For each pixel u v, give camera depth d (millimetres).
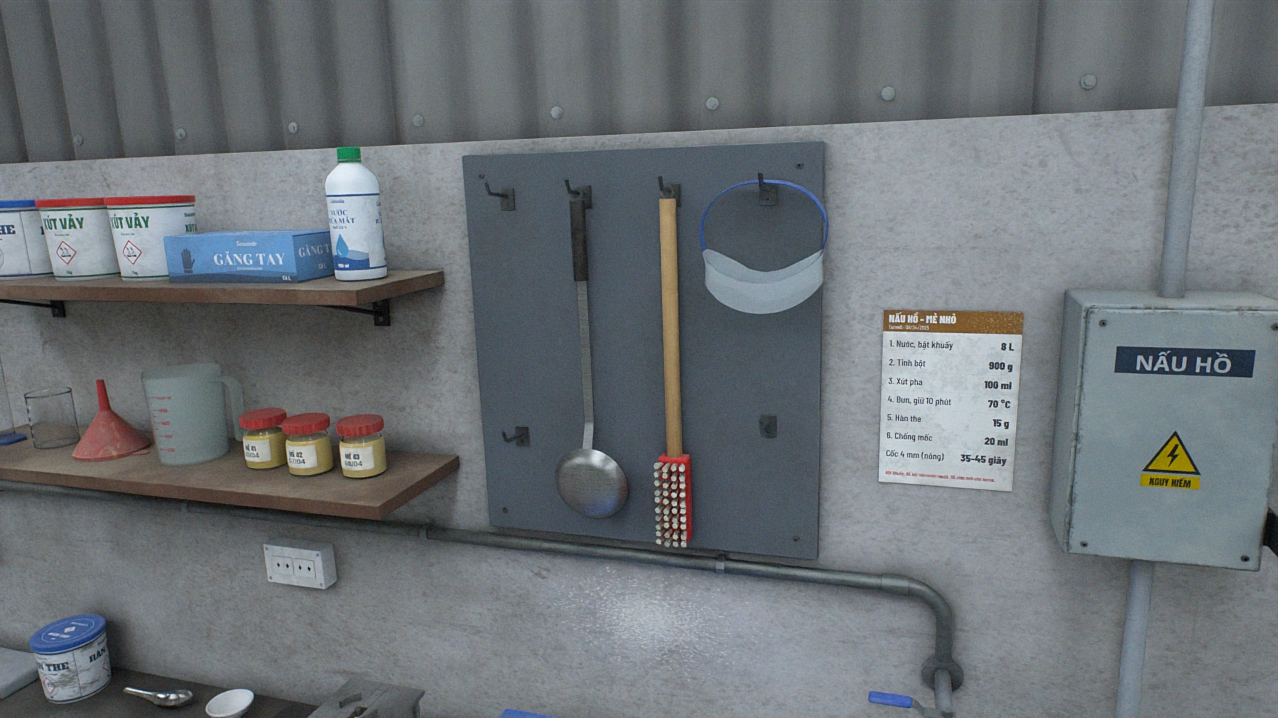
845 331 1133
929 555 1164
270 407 1460
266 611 1567
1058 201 1022
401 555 1443
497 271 1249
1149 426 926
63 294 1249
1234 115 949
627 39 1211
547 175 1193
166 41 1450
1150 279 1010
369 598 1485
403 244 1310
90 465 1368
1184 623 1082
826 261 1121
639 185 1155
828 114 1170
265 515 1482
